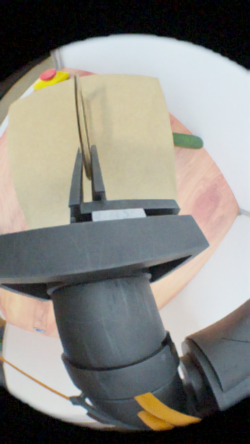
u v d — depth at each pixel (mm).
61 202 146
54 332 576
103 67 87
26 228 273
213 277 534
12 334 389
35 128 85
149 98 103
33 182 120
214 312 439
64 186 136
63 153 116
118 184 155
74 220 55
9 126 65
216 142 240
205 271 588
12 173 107
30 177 116
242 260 431
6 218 237
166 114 126
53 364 401
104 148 129
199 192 382
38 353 411
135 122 120
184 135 236
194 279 625
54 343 579
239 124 120
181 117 227
